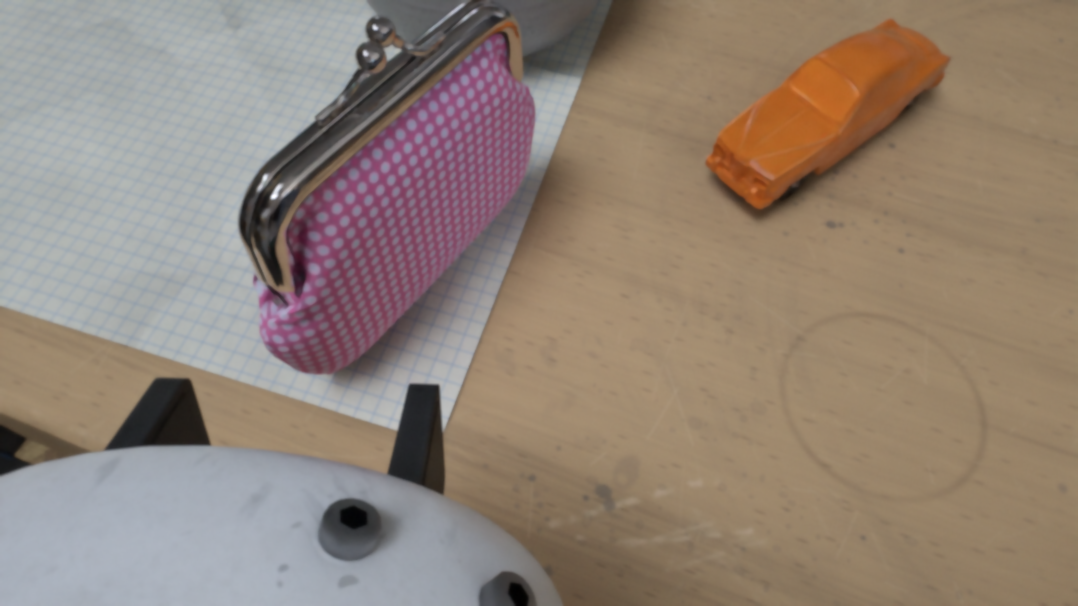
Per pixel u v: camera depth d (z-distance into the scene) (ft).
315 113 0.809
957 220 0.747
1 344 0.666
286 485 0.207
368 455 0.617
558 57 0.858
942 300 0.699
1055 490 0.607
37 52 0.853
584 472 0.611
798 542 0.584
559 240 0.730
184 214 0.738
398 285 0.592
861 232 0.738
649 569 0.573
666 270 0.713
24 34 0.869
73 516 0.190
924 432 0.632
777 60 0.863
